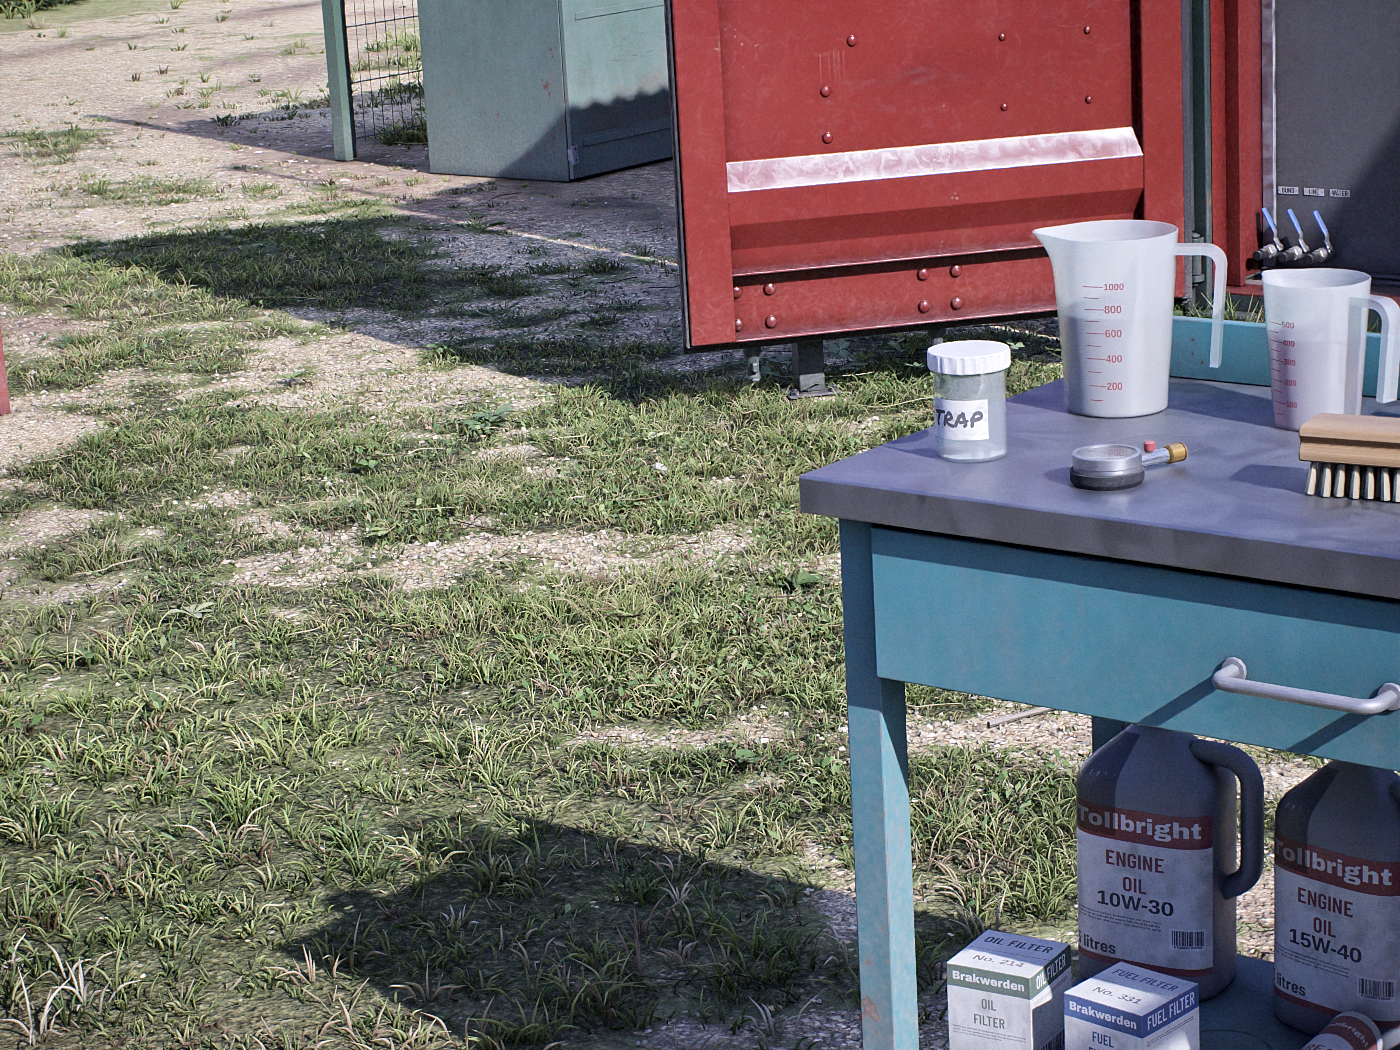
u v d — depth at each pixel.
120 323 7.936
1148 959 3.017
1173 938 2.998
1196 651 2.507
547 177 10.205
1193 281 6.843
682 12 6.360
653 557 5.556
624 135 10.307
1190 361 2.993
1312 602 2.428
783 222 6.525
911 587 2.678
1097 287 2.814
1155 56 6.618
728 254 6.510
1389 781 2.848
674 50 6.380
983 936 2.925
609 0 10.167
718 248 6.502
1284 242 7.004
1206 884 2.978
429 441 6.433
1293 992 2.925
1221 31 6.760
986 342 2.741
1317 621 2.429
